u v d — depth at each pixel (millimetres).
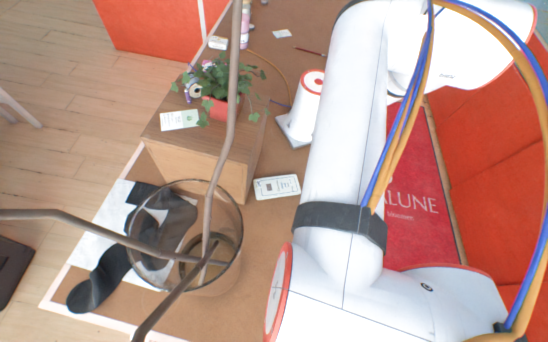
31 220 1514
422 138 2180
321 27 1283
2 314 1273
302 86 715
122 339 1272
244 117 594
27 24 2406
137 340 145
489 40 299
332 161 209
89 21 2525
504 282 1381
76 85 2085
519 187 1398
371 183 179
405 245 1673
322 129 238
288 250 177
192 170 623
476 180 1683
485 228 1553
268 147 869
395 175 1952
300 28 1259
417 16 300
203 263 346
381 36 285
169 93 608
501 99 1633
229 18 1238
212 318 599
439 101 2243
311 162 230
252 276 655
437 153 2118
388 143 186
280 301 154
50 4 2599
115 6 1980
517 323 151
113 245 655
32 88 2022
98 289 581
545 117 169
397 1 300
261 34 1199
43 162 1711
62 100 1992
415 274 197
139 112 2011
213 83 507
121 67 2245
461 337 152
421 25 303
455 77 342
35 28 2389
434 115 2275
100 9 2023
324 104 257
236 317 605
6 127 1818
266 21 1259
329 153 215
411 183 1930
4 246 1231
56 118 1901
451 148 1990
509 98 1579
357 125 220
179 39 2147
